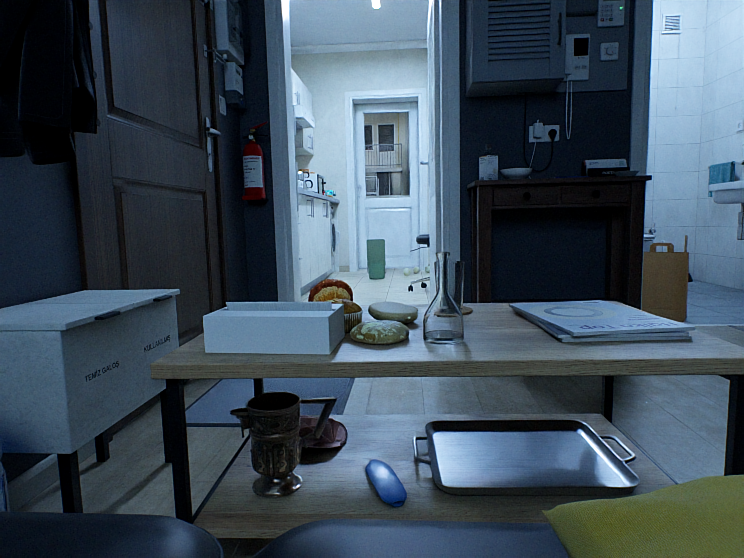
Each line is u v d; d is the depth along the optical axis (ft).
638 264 7.545
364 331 2.739
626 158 8.349
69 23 3.423
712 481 0.656
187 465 2.594
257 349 2.586
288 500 2.837
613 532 0.629
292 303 2.760
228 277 7.971
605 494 2.800
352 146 19.938
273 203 8.884
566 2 7.905
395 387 6.142
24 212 3.823
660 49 14.752
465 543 1.004
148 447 4.639
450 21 8.256
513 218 8.602
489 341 2.723
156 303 3.955
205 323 2.611
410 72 19.441
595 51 8.143
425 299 12.887
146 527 1.091
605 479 2.956
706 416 5.039
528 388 5.991
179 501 2.575
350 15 16.672
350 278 18.076
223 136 7.989
